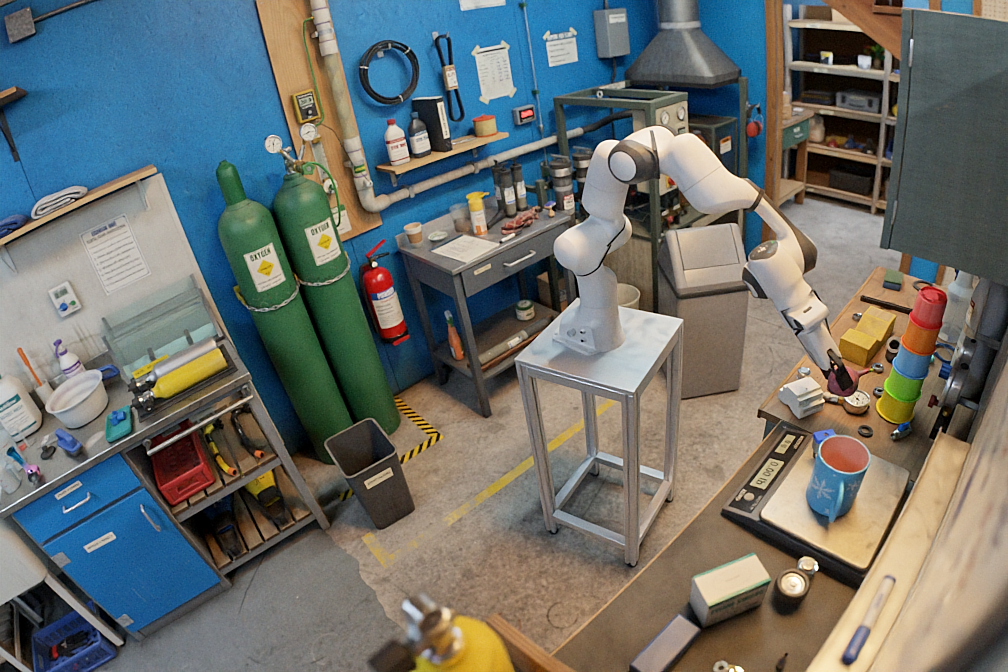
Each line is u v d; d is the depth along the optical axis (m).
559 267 3.522
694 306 2.329
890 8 2.248
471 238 2.527
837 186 4.379
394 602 1.883
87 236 1.707
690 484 2.171
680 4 2.721
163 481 1.801
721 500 1.000
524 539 2.071
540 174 3.146
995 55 0.546
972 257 0.713
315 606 1.886
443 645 0.451
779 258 1.005
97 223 1.721
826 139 4.427
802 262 1.078
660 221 2.761
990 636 0.171
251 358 2.358
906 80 0.678
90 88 1.534
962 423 1.058
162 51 1.665
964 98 0.616
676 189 3.196
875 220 4.066
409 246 2.583
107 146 1.656
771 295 1.046
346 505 2.342
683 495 2.129
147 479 1.649
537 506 2.207
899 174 0.762
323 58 2.086
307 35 2.002
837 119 4.402
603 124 3.067
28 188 1.494
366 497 2.066
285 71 2.003
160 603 1.747
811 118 4.357
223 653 1.706
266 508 2.149
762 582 0.749
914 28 0.626
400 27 2.272
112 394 1.745
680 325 1.644
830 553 0.798
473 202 2.461
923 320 0.972
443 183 2.738
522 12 2.659
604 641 0.796
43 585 1.868
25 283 1.583
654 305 3.036
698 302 2.319
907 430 1.063
